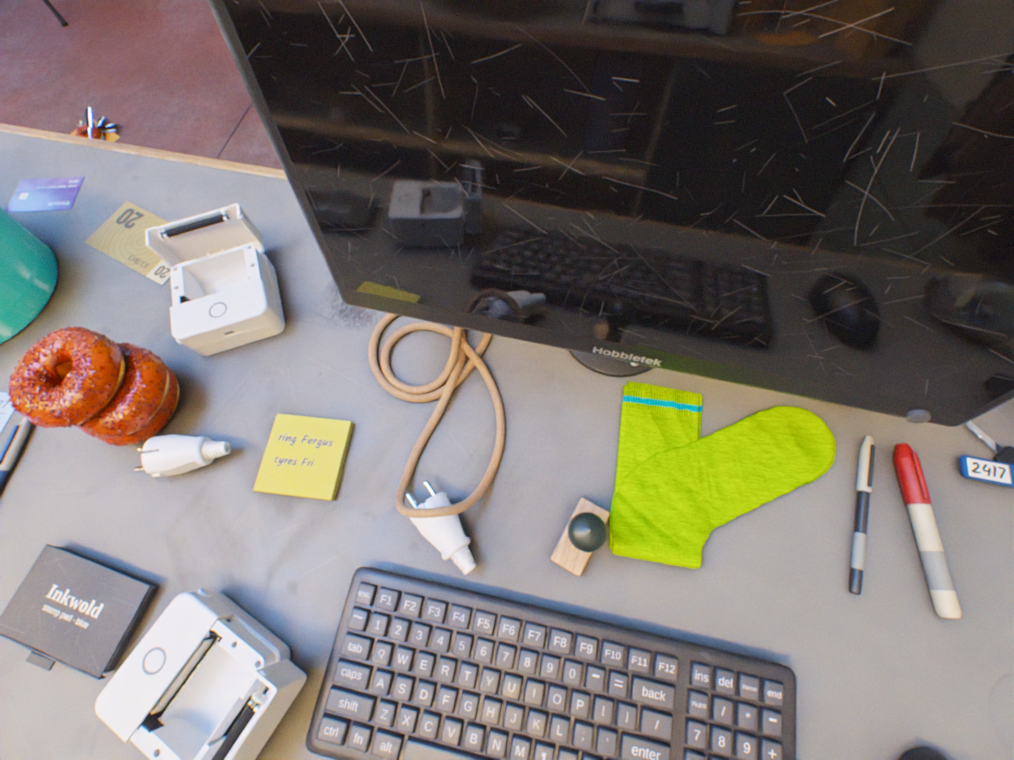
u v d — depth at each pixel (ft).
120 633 1.287
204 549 1.412
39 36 7.380
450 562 1.370
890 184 0.662
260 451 1.521
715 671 1.178
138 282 1.797
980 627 1.255
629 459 1.446
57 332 1.364
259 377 1.623
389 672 1.213
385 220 0.964
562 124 0.706
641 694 1.163
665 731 1.135
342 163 0.868
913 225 0.703
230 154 6.228
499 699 1.189
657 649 1.210
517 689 1.180
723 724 1.150
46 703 1.275
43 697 1.281
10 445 1.524
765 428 1.469
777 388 1.113
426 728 1.162
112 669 1.287
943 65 0.539
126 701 1.142
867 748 1.166
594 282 0.965
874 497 1.391
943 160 0.621
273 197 1.933
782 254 0.801
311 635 1.312
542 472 1.459
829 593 1.300
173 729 1.170
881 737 1.173
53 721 1.258
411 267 1.067
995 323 0.811
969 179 0.632
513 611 1.257
